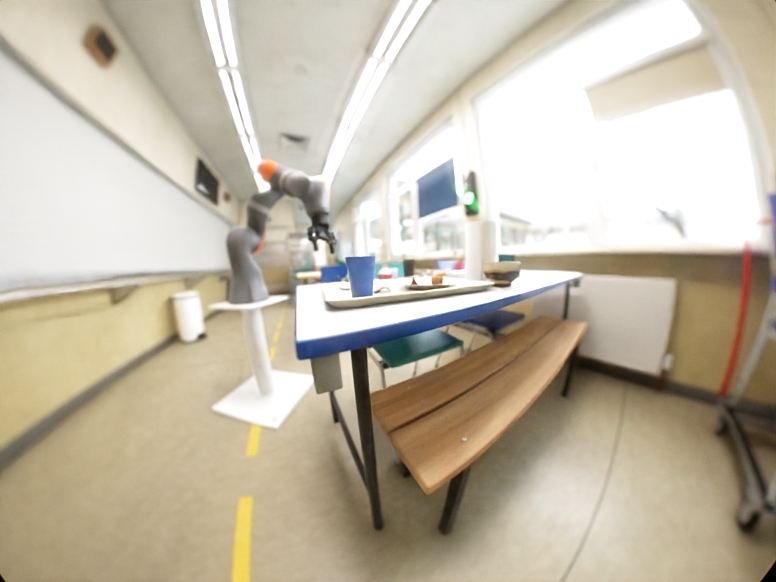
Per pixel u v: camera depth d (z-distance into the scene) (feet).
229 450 1.902
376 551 0.970
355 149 10.271
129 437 1.428
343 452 2.174
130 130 2.735
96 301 2.327
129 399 2.147
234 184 12.293
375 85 5.503
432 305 1.120
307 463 1.945
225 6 1.878
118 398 2.039
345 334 0.712
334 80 5.280
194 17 1.797
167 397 2.596
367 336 0.755
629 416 1.645
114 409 1.754
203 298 8.502
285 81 4.931
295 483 1.634
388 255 12.674
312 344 0.653
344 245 22.972
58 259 1.441
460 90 5.592
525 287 1.612
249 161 9.672
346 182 15.017
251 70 4.095
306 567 0.776
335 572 0.768
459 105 5.758
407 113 7.341
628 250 2.274
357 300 1.110
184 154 5.938
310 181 2.173
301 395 3.381
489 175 5.600
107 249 2.841
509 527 1.001
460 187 6.803
